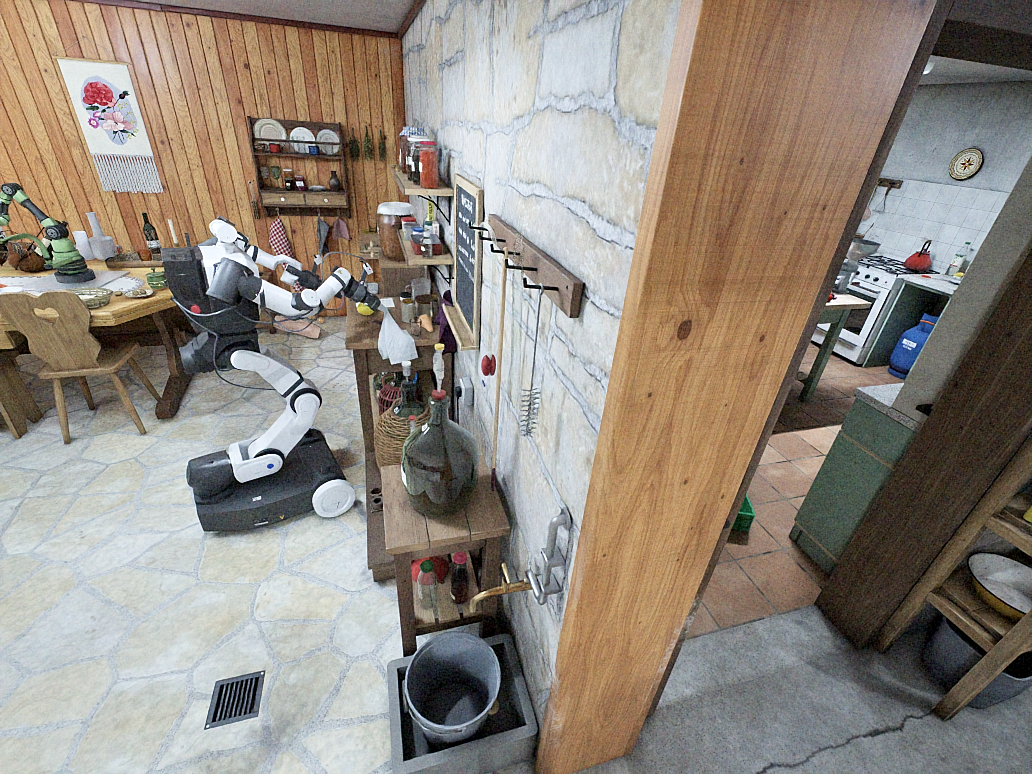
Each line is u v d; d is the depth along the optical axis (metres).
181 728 1.521
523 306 1.234
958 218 4.006
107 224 3.718
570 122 0.860
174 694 1.605
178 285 1.707
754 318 0.737
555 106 0.920
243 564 2.072
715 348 0.746
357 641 1.808
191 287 1.724
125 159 3.541
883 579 1.784
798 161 0.620
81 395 3.119
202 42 3.350
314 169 3.922
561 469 1.060
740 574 2.209
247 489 2.236
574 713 1.271
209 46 3.365
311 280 2.362
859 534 1.861
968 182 3.928
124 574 1.990
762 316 0.739
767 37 0.530
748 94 0.556
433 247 2.201
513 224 1.255
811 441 3.235
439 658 1.581
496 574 1.594
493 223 1.357
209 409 3.079
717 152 0.582
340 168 3.977
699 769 1.520
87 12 3.116
